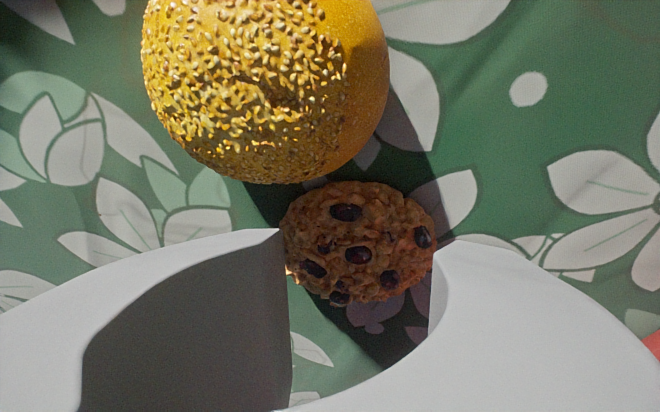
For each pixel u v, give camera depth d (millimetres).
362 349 210
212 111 88
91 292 50
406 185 139
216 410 72
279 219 155
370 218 135
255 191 147
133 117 131
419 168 134
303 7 79
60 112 132
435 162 132
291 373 121
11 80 126
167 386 56
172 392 58
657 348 173
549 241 151
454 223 148
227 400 76
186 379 62
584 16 100
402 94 118
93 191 154
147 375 51
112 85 124
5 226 171
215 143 96
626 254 151
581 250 152
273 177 106
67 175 150
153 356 53
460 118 121
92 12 110
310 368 228
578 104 115
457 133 125
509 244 153
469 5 101
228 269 71
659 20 99
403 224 138
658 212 138
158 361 54
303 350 216
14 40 117
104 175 148
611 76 109
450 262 66
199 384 66
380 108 103
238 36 79
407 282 160
